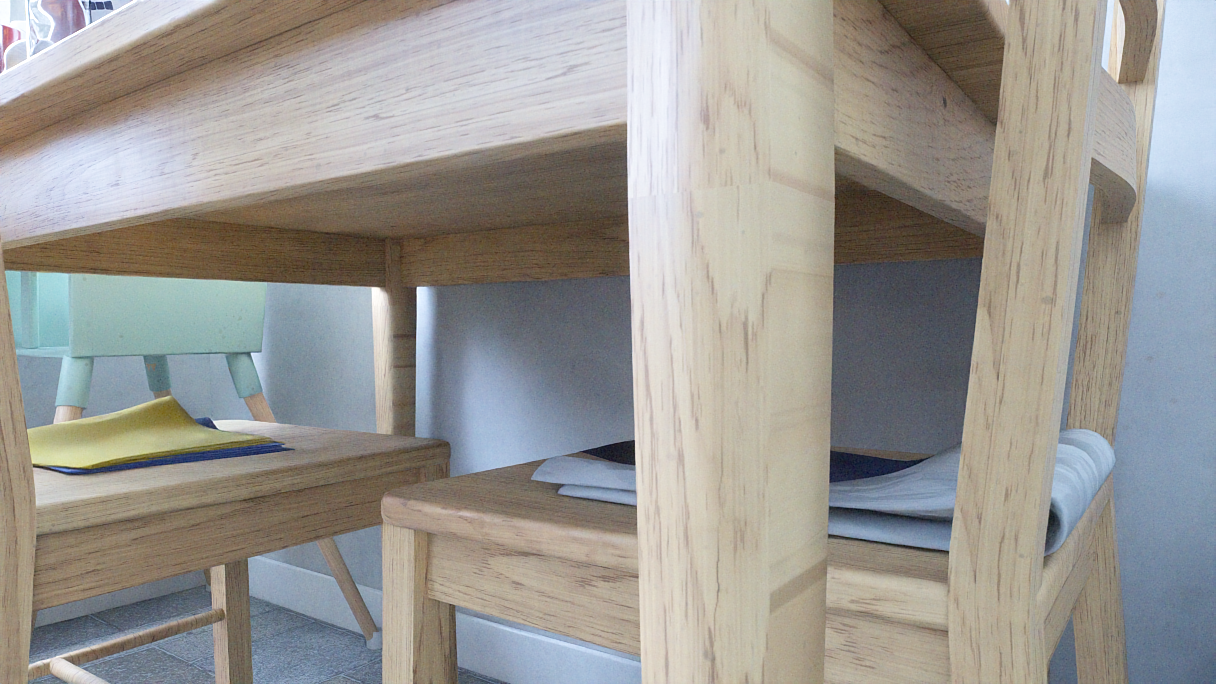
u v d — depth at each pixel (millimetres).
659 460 268
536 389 1283
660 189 264
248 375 1381
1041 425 340
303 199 936
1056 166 335
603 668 1202
